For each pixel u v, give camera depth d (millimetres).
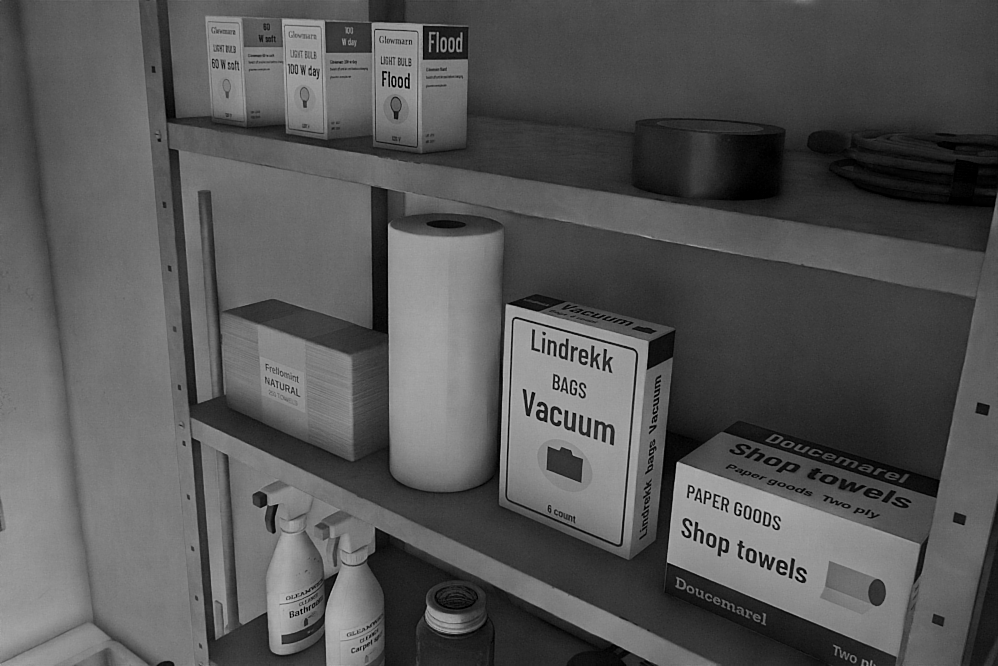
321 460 1064
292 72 955
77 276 2062
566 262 1221
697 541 802
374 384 1058
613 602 821
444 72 870
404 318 952
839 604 731
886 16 913
